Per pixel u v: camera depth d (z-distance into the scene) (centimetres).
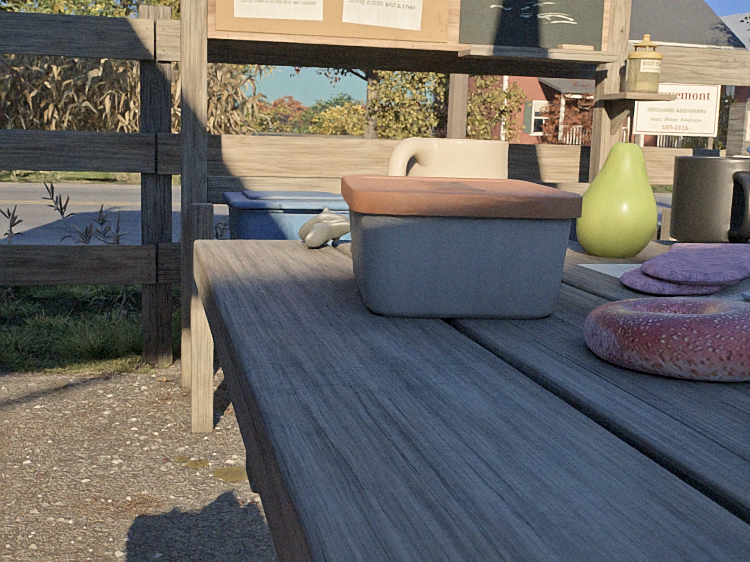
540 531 24.2
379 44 305.6
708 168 83.7
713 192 83.7
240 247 79.2
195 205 253.3
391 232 49.9
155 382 313.3
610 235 78.2
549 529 24.3
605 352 42.1
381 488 26.8
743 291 64.0
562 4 317.4
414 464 28.8
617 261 77.7
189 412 281.8
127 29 312.0
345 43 303.0
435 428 32.4
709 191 83.9
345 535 23.6
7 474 228.1
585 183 333.0
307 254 76.1
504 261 50.7
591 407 36.0
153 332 332.7
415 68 336.7
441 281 50.8
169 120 322.3
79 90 1907.3
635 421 33.9
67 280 320.5
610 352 41.7
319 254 76.4
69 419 271.6
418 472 28.1
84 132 314.1
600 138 329.9
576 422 33.5
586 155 357.4
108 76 1893.0
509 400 36.1
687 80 362.2
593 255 80.9
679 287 61.0
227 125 1933.4
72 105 1732.8
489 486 27.2
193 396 261.6
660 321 40.2
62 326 384.1
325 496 26.1
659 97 310.2
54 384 301.9
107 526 200.5
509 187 58.9
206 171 299.7
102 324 389.9
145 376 320.4
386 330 48.0
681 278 60.7
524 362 42.6
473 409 34.7
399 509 25.3
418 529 24.1
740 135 322.1
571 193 52.1
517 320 51.7
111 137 316.3
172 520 204.5
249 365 40.3
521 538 23.7
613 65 325.9
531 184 60.4
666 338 39.5
